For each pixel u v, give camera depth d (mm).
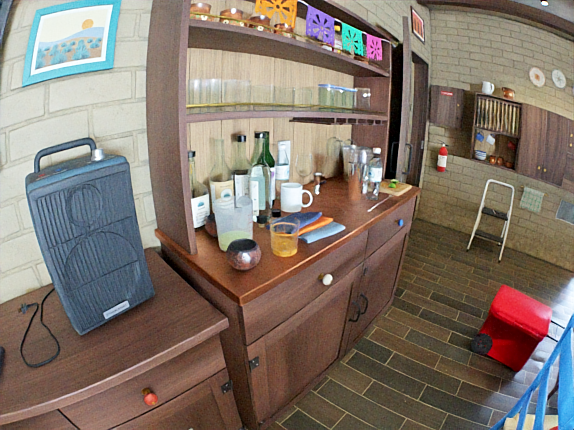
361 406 1128
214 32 619
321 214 961
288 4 681
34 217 335
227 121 985
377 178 1182
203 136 928
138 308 594
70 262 416
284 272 687
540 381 445
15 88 371
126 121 712
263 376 790
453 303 1853
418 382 1227
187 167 662
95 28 500
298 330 873
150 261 804
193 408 619
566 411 180
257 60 991
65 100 531
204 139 935
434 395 1119
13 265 488
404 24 1344
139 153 780
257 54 968
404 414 1043
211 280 660
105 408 389
